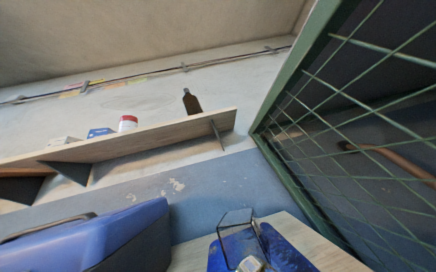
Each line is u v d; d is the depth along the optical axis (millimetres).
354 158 413
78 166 417
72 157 372
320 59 193
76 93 800
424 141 97
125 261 153
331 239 273
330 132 480
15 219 382
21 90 886
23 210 396
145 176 432
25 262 124
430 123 469
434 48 253
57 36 754
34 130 620
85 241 133
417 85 498
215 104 631
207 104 636
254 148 464
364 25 154
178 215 355
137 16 763
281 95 228
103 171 456
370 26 157
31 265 122
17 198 382
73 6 661
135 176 435
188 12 809
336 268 143
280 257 180
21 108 748
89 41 817
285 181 352
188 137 472
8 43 728
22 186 400
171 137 427
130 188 411
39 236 167
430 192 341
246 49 1007
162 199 294
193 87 738
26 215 386
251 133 461
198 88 728
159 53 1004
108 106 691
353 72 259
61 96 792
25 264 123
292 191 336
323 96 344
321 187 369
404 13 152
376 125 482
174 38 930
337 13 109
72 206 392
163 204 286
